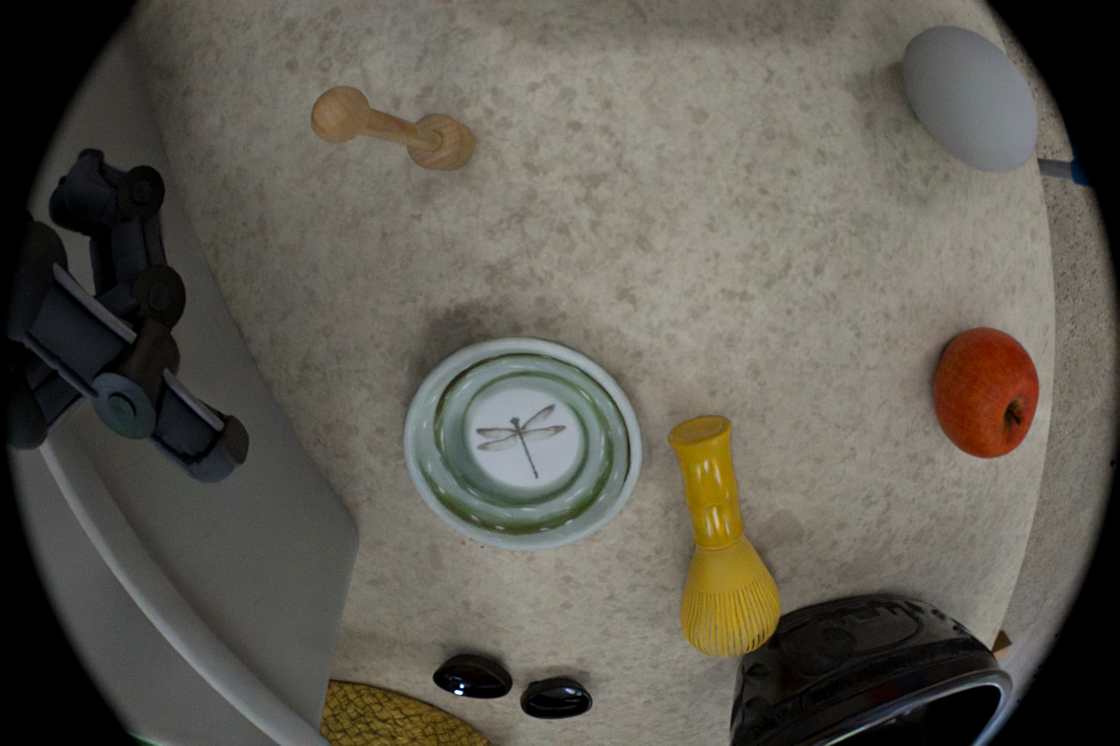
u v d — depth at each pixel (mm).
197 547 130
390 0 161
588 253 199
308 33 164
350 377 219
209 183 187
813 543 248
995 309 199
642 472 232
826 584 260
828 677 194
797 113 176
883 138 176
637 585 257
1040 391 215
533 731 314
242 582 144
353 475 237
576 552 249
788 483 234
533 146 185
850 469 232
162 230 76
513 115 181
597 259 200
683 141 183
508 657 280
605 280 203
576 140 184
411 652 283
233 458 71
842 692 180
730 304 205
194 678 194
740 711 222
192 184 186
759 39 165
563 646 275
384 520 245
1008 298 197
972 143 133
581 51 171
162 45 157
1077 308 808
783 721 187
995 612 290
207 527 140
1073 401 904
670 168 187
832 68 167
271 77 171
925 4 146
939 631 201
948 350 196
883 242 192
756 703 215
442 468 218
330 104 81
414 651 282
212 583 129
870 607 242
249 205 191
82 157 54
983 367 168
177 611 102
